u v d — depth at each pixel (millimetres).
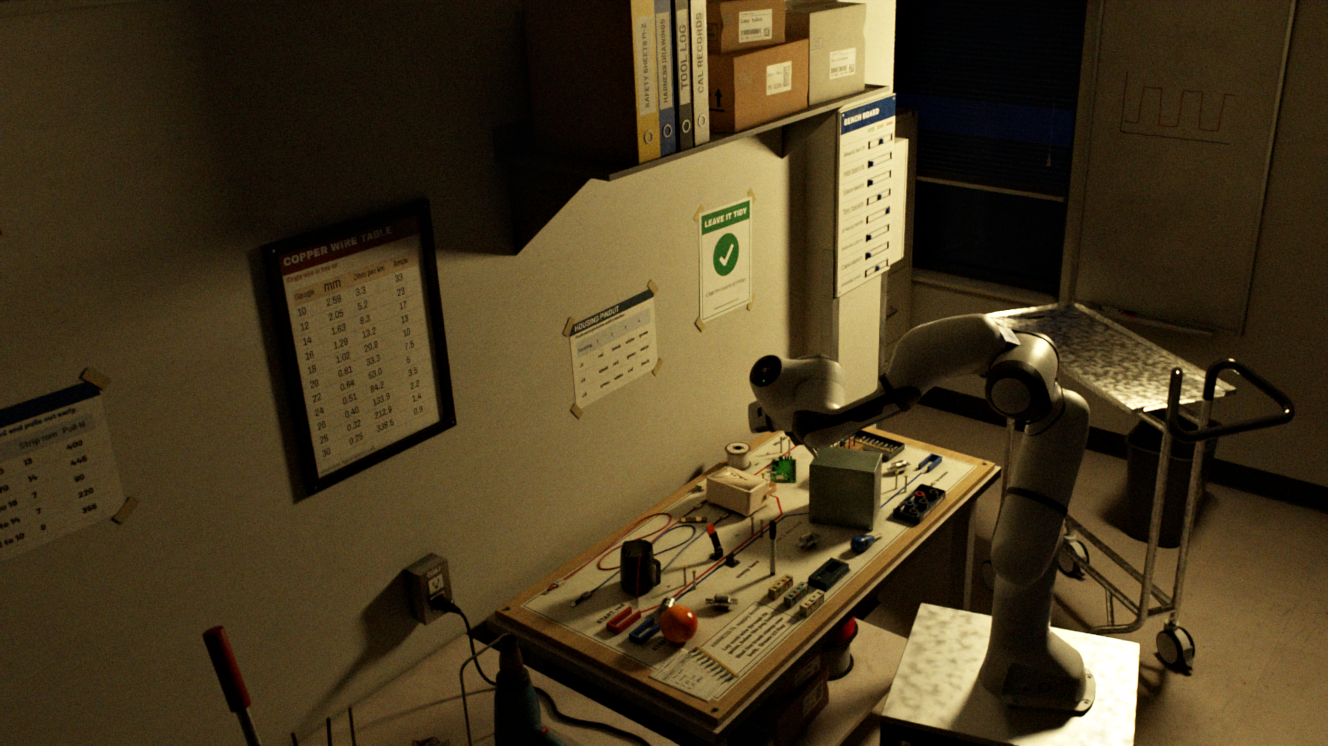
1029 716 2218
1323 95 3859
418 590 2236
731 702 2152
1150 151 4248
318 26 1840
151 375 1744
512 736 2012
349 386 2038
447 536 2317
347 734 2134
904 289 4999
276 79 1802
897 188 3367
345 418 2046
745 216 2909
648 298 2666
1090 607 3798
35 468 1635
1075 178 4464
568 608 2435
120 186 1645
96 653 1771
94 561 1736
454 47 2065
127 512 1760
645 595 2471
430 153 2074
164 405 1771
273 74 1796
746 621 2378
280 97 1814
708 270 2832
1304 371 4188
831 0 2875
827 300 3183
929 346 2084
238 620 1964
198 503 1855
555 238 2379
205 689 1942
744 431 3128
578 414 2556
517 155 2225
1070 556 3600
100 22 1575
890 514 2751
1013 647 2232
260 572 1979
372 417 2094
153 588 1824
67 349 1636
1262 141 4008
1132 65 4186
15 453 1609
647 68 2073
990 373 2016
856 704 3062
